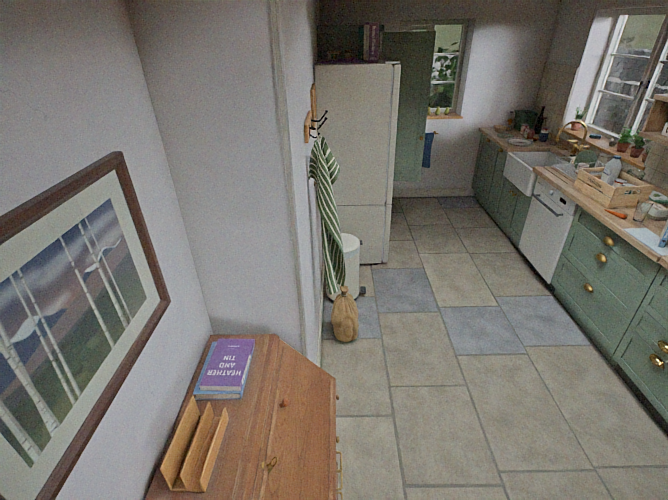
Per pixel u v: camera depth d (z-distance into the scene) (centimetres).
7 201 56.0
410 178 373.7
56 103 66.2
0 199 54.9
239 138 105.9
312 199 229.6
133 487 88.3
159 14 90.0
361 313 298.3
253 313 140.7
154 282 97.6
